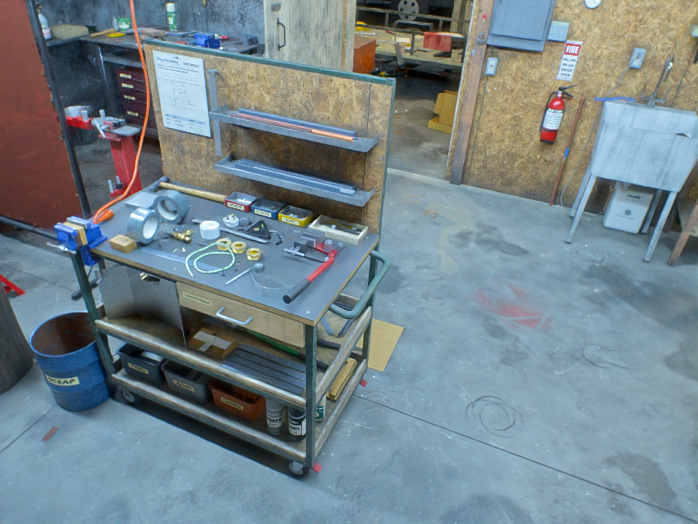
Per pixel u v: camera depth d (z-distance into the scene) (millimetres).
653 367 2591
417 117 5596
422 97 6222
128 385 2099
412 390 2381
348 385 2157
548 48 3503
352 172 1767
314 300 1524
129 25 4210
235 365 1805
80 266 1815
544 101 3682
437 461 2078
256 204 1946
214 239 1770
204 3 4318
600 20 3306
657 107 3383
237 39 4210
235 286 1560
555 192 3936
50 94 3867
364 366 2221
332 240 1806
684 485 2048
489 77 3747
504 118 3851
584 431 2240
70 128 4373
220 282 1572
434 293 3002
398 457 2083
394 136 5081
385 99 1588
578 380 2490
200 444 2083
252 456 2051
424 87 6589
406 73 7120
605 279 3216
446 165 4222
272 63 1692
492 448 2143
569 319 2871
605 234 3688
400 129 5256
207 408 2019
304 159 1818
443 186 4200
